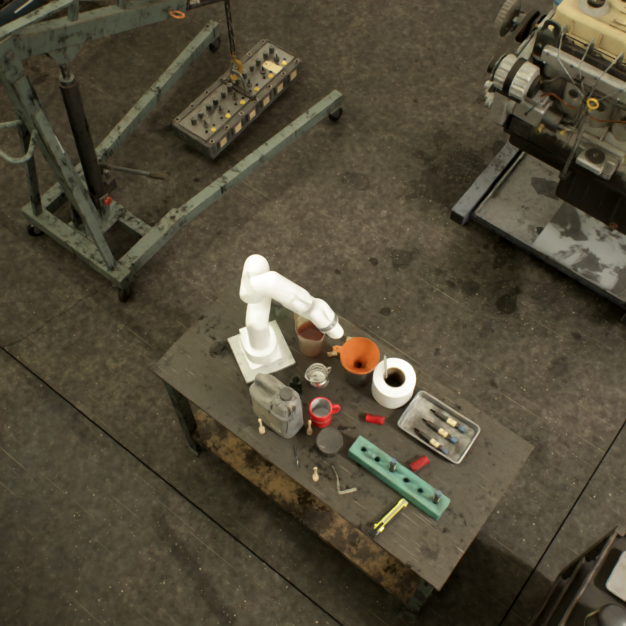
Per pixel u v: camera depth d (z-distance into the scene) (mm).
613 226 3783
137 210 4475
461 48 5048
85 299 4206
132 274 4108
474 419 2957
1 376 3999
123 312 4167
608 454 3783
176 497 3701
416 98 4853
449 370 3995
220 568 3549
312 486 2842
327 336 3125
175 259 4319
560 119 3481
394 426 2947
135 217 4198
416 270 4274
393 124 4757
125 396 3943
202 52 5050
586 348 4047
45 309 4179
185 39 5106
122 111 4822
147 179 4577
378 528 2748
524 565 3544
